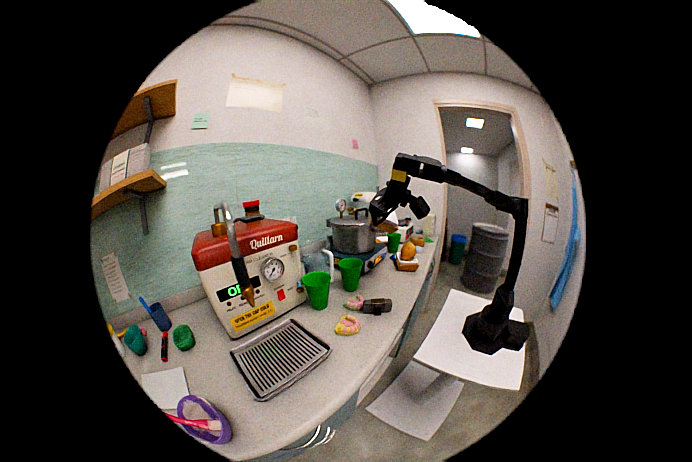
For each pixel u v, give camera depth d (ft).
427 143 3.329
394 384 2.255
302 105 2.154
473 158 6.426
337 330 1.135
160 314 0.669
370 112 3.895
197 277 1.390
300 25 0.809
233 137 1.486
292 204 2.455
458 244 7.126
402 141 3.776
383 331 1.122
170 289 1.050
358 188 3.845
